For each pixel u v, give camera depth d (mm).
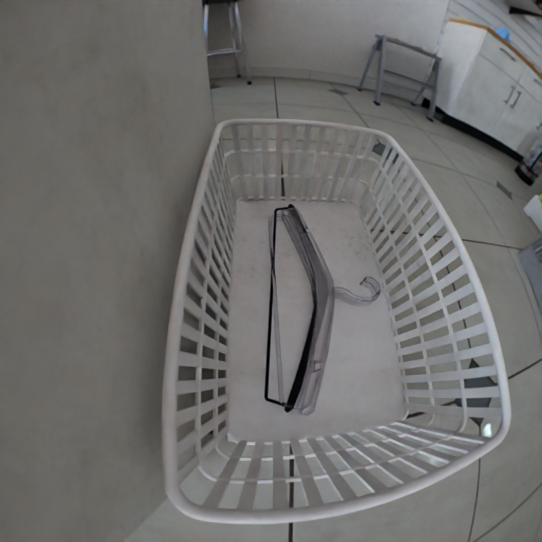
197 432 170
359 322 364
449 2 394
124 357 136
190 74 209
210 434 274
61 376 74
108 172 112
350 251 437
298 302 381
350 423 281
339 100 953
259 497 224
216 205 312
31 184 57
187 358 180
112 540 51
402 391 301
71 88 60
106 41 65
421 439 181
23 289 58
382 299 386
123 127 116
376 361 330
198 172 309
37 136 52
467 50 542
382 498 95
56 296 78
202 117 292
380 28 762
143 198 163
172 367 145
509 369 299
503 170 829
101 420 96
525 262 438
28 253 60
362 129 344
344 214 489
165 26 115
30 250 61
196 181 304
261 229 458
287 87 1031
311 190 477
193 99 239
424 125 923
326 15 752
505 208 602
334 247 441
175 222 239
